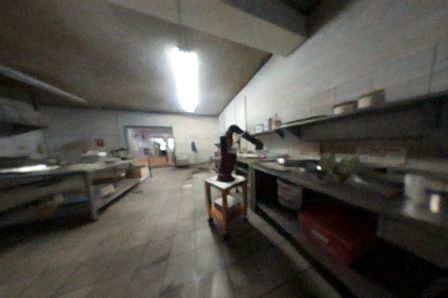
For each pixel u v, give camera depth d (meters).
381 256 0.608
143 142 9.454
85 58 1.510
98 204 1.281
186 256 0.791
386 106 0.541
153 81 2.089
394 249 0.645
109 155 3.630
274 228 1.027
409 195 0.407
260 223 1.097
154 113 3.942
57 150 3.218
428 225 0.296
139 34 1.208
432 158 0.569
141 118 3.827
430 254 0.299
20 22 1.063
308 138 1.166
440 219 0.302
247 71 1.876
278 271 0.683
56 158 2.944
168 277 0.667
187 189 1.997
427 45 0.558
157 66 1.700
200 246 0.866
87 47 1.347
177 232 1.012
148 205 1.491
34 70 1.712
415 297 0.447
